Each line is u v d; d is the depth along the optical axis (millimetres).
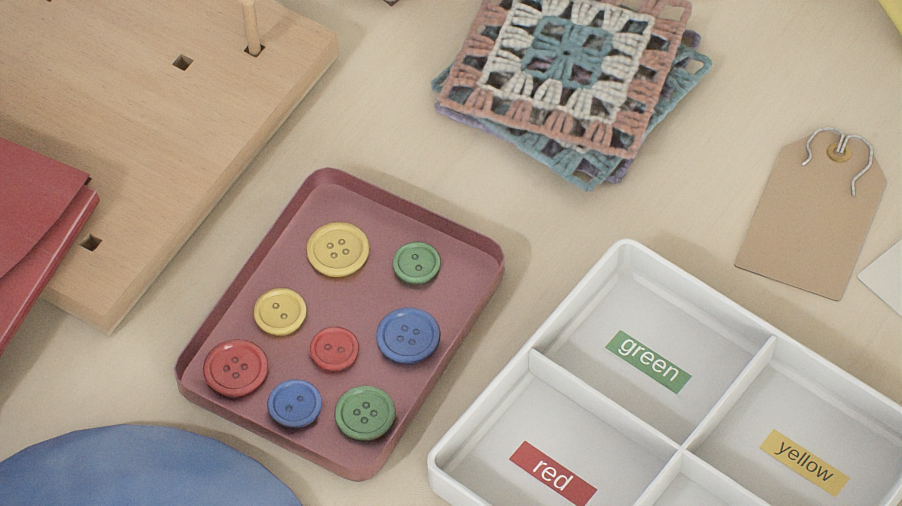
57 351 1024
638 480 981
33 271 1012
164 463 974
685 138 1084
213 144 1061
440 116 1093
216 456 980
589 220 1059
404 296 1033
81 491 962
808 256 1045
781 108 1093
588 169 1070
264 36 1096
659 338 1020
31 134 1066
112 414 1006
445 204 1065
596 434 994
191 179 1051
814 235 1051
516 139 1073
